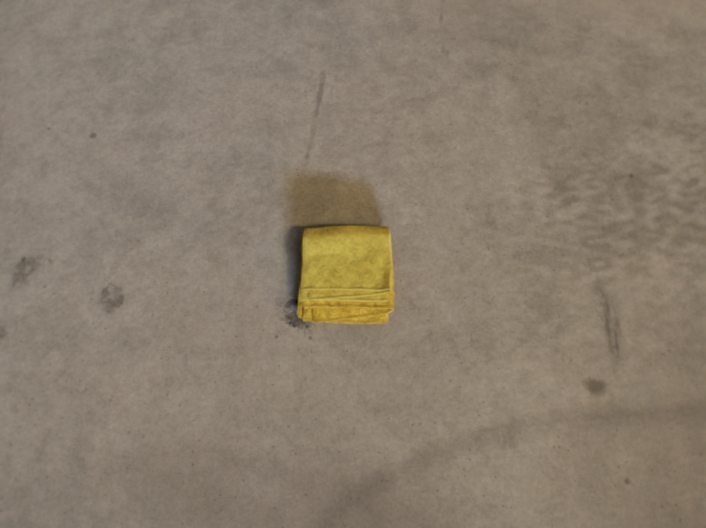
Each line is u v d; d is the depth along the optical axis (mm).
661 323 802
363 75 1031
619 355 786
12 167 984
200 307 851
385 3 1110
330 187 931
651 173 910
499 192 910
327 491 730
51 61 1091
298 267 871
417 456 743
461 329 815
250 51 1073
